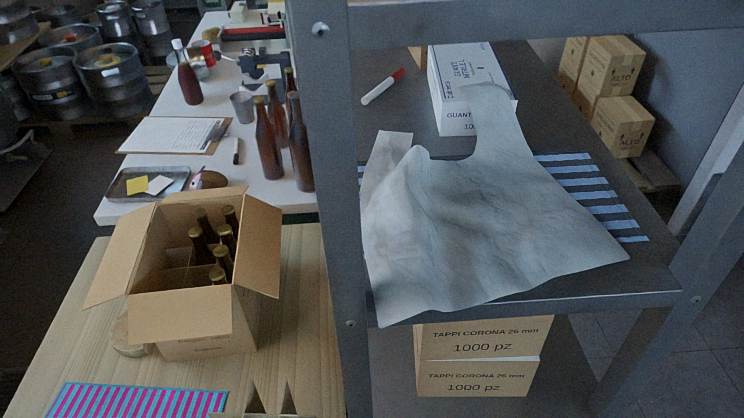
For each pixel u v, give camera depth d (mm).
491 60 852
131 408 961
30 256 2463
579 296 541
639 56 2585
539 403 813
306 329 1090
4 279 2351
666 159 2662
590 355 1942
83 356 1057
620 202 655
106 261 975
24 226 2636
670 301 556
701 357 1919
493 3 313
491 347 728
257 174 1450
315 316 1116
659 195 2546
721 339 1977
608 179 694
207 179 1353
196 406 960
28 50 3321
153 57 3824
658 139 2721
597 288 549
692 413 1754
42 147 2978
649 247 593
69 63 3058
